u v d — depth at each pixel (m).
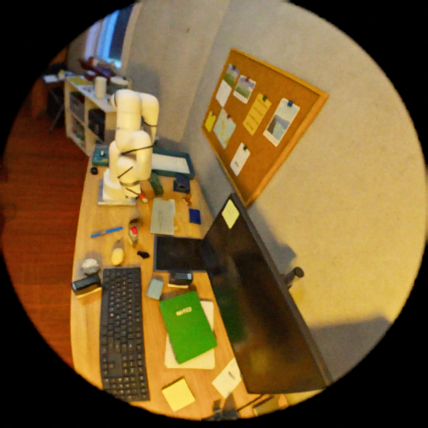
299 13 0.565
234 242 0.528
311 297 0.553
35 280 1.085
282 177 0.673
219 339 0.649
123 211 0.878
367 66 0.400
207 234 0.675
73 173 1.835
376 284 0.397
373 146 0.414
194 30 1.200
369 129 0.420
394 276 0.362
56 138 2.082
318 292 0.534
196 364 0.556
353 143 0.458
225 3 1.009
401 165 0.359
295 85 0.602
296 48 0.603
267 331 0.404
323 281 0.523
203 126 1.236
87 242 0.709
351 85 0.450
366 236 0.428
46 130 2.107
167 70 1.458
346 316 0.453
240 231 0.505
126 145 0.607
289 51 0.631
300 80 0.577
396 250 0.365
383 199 0.396
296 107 0.600
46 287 1.093
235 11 0.938
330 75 0.502
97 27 1.766
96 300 0.587
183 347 0.569
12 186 1.436
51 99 1.967
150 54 1.479
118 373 0.459
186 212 1.029
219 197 1.059
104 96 1.605
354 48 0.420
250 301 0.461
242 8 0.878
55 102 1.978
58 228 1.400
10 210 1.296
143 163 0.633
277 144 0.675
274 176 0.706
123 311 0.580
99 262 0.677
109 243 0.744
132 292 0.637
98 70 1.851
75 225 1.480
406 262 0.342
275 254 0.692
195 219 0.999
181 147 1.658
